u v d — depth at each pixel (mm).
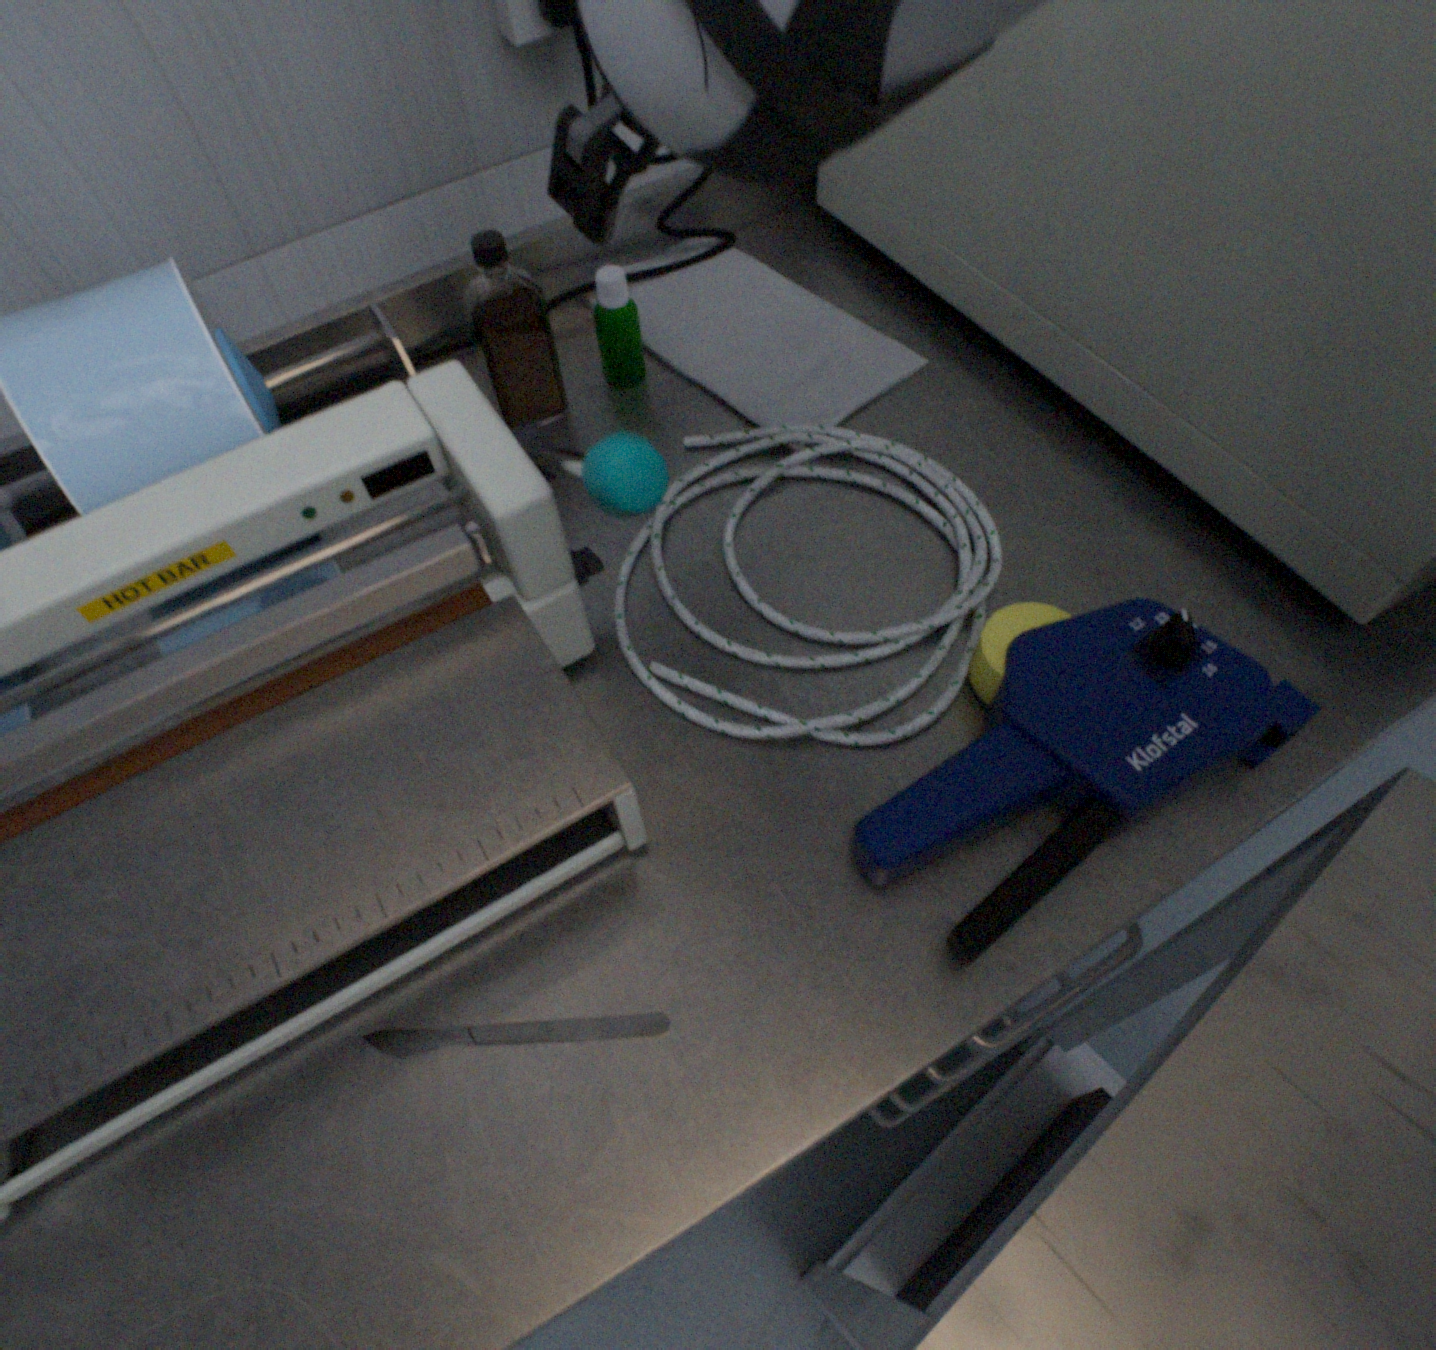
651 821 484
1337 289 425
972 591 554
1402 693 497
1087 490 592
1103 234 524
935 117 593
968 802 436
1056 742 444
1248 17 412
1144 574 553
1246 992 460
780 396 654
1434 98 377
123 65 501
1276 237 438
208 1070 409
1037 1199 424
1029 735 451
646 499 335
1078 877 453
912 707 512
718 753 504
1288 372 465
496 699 436
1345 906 481
